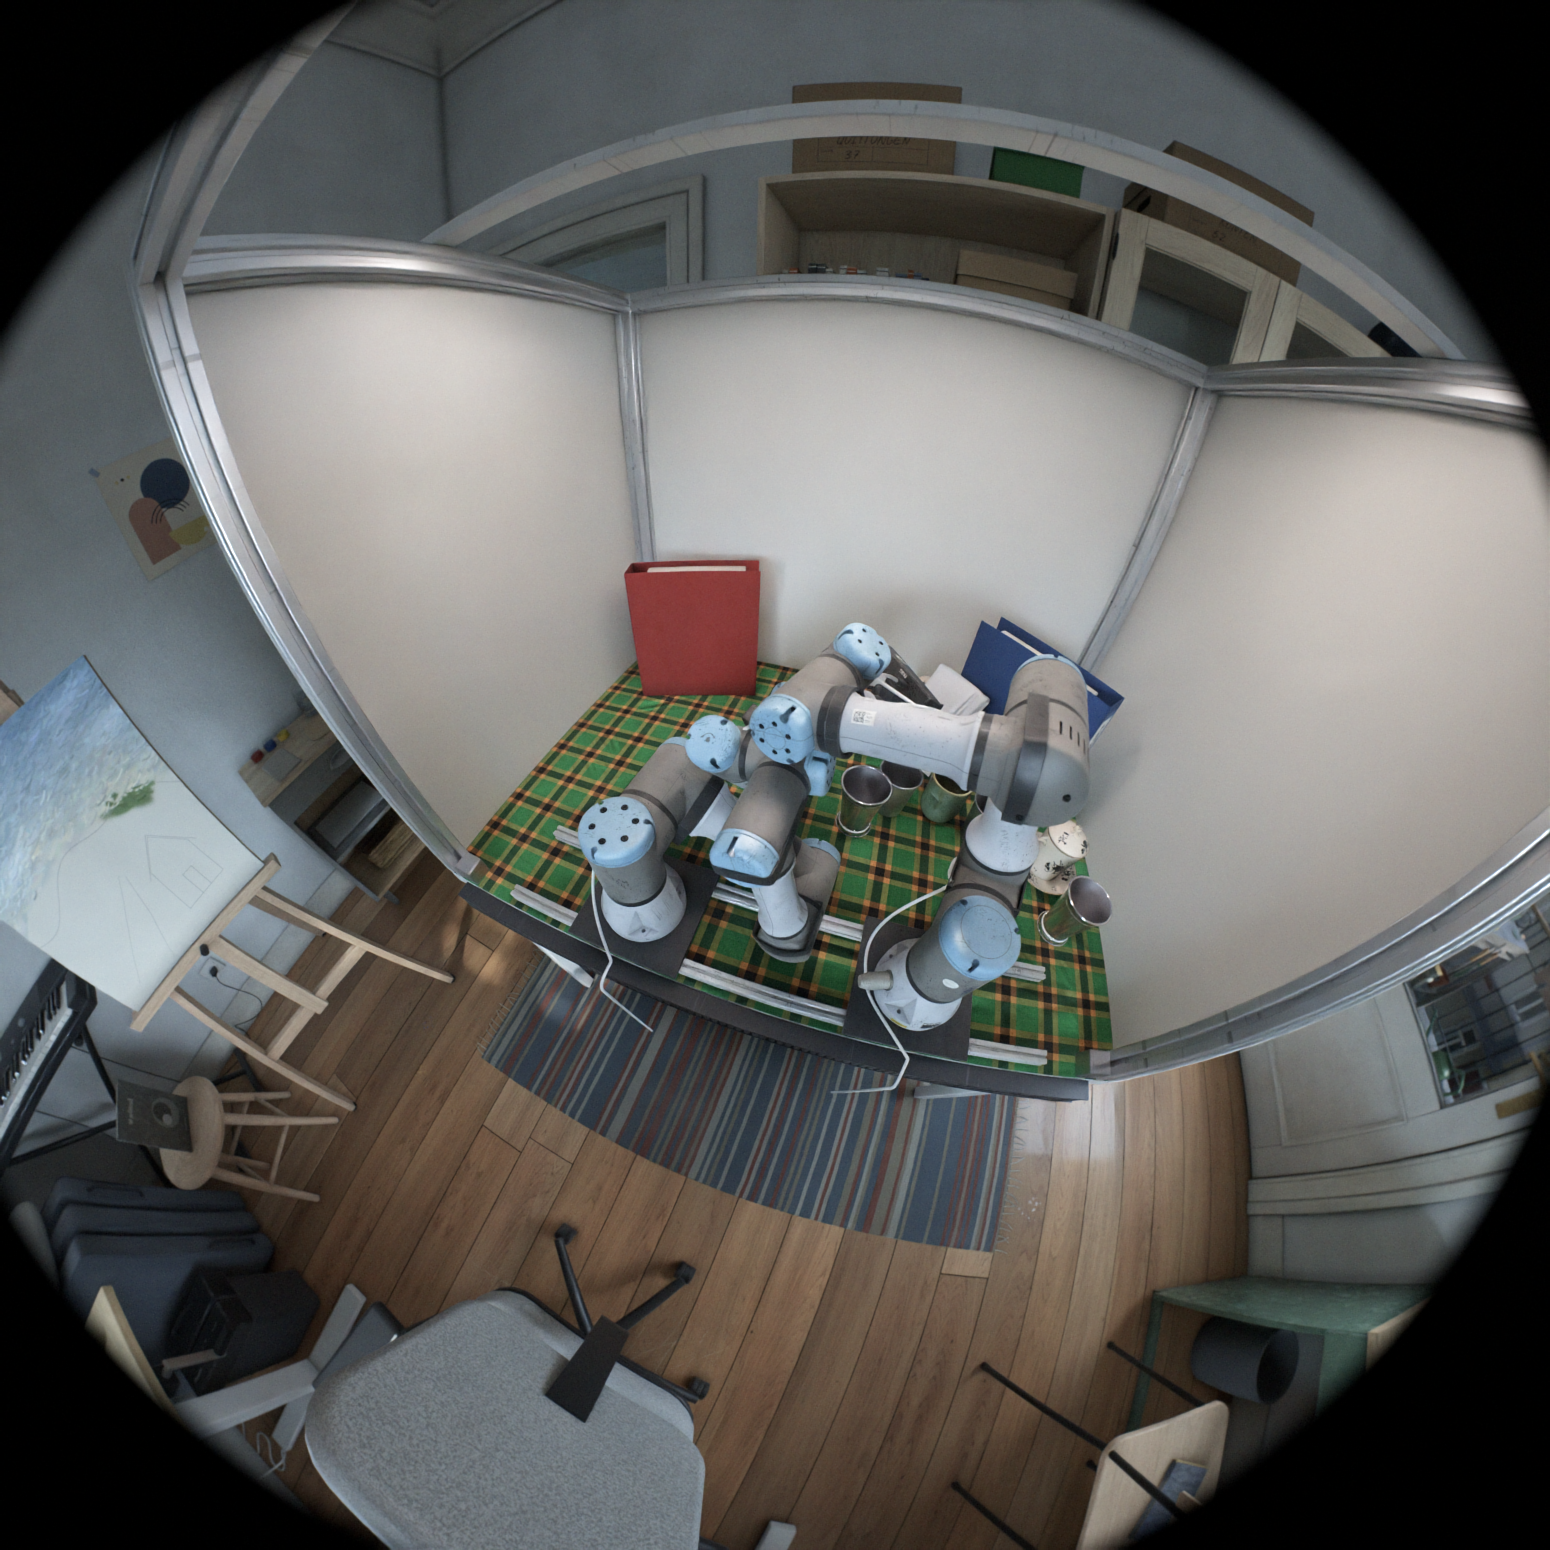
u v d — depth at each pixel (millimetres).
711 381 647
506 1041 1054
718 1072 1049
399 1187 669
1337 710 197
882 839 713
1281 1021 178
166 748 592
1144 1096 847
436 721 552
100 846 264
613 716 941
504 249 724
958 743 275
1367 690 159
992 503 651
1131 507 532
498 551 569
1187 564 454
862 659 390
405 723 497
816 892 528
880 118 96
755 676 964
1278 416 205
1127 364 368
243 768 839
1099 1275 489
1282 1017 178
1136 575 589
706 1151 886
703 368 630
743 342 575
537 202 189
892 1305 561
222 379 126
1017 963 522
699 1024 1150
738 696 1002
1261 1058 725
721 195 571
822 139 313
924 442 620
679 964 529
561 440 594
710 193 569
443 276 245
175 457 377
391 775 465
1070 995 494
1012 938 350
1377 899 128
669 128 122
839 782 809
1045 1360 349
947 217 435
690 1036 1122
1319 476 174
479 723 643
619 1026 1130
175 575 507
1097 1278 484
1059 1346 368
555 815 734
